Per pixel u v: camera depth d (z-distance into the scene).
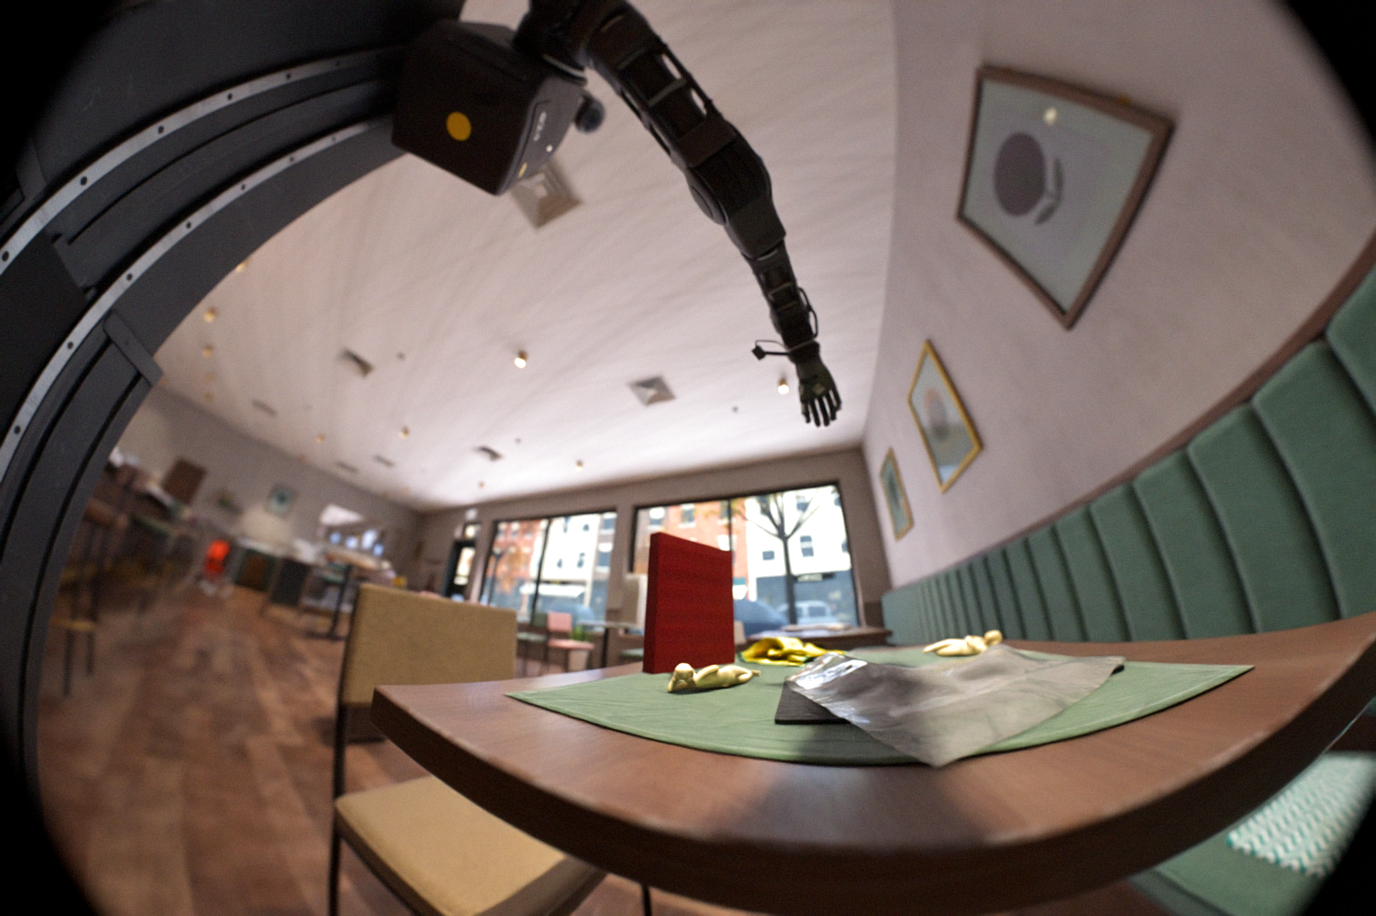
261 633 1.652
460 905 0.154
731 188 0.298
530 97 0.211
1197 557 0.254
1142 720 0.061
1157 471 0.348
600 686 0.287
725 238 1.900
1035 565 0.785
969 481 1.481
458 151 0.237
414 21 0.125
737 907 0.058
